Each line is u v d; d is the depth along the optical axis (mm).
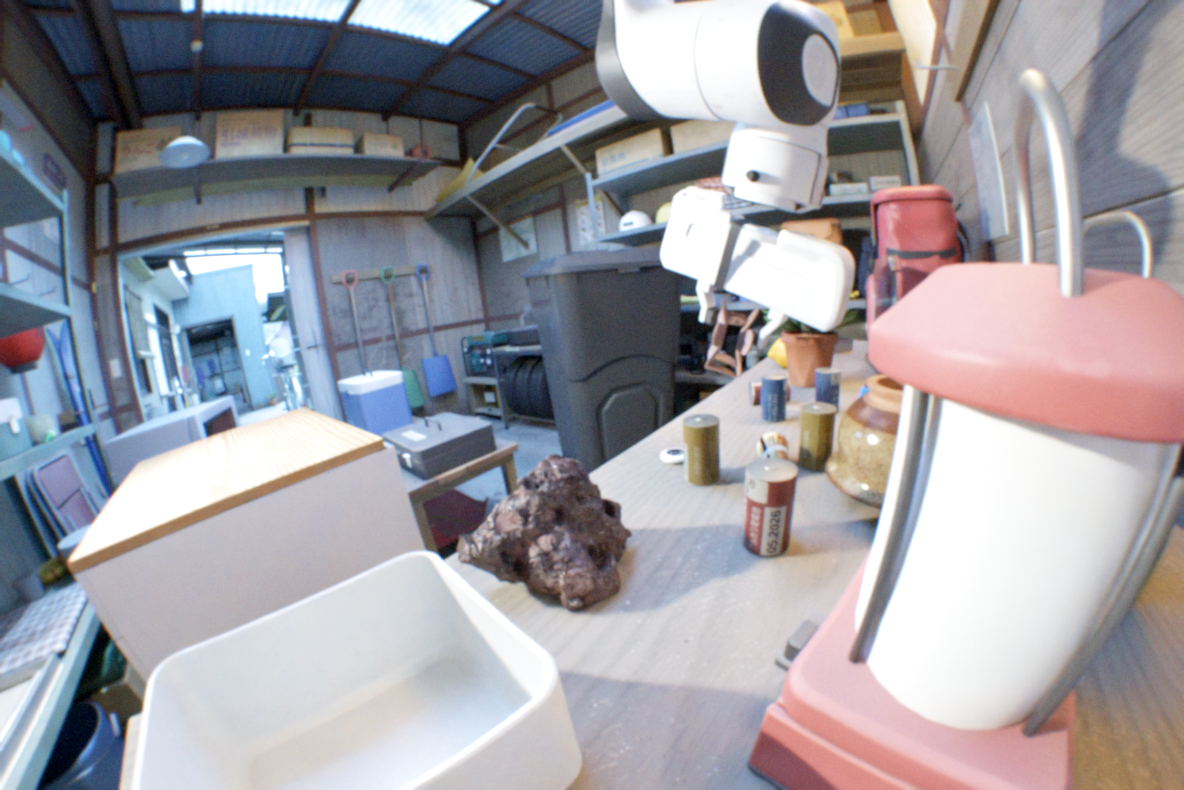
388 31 1666
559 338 1562
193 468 599
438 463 1283
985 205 552
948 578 59
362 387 1734
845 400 511
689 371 2282
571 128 1993
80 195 984
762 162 262
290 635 126
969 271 54
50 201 399
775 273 316
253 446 721
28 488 508
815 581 200
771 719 92
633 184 2221
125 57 699
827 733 74
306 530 555
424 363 3416
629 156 1992
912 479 69
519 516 234
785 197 270
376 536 663
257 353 6339
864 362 734
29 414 583
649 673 163
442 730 133
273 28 1202
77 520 724
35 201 353
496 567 224
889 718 64
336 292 2770
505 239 3483
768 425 462
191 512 399
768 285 326
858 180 1584
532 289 1802
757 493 224
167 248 1708
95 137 971
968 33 307
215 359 10456
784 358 733
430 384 3437
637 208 2527
